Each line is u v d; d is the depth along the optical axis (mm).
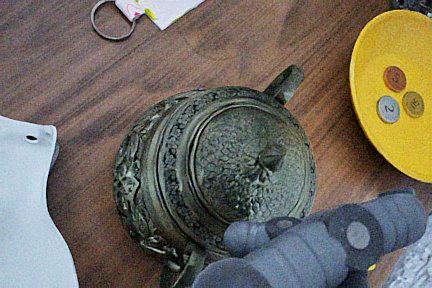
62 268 212
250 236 149
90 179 259
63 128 259
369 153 347
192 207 183
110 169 265
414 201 115
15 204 220
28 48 261
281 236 104
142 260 261
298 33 344
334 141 336
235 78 313
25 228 220
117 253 257
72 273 209
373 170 344
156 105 230
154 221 202
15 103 252
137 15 292
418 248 362
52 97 261
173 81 294
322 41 352
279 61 331
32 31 264
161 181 185
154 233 206
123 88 279
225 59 313
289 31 341
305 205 207
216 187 179
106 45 281
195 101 198
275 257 96
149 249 216
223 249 188
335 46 356
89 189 258
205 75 304
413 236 112
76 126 263
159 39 296
